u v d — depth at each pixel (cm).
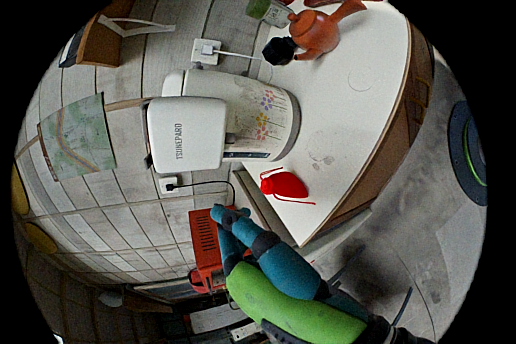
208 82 15.9
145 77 23.8
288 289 5.9
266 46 19.7
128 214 53.7
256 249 8.3
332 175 21.6
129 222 57.0
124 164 38.8
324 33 9.3
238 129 20.9
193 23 16.8
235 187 58.4
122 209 50.2
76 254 46.5
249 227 9.3
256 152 26.9
